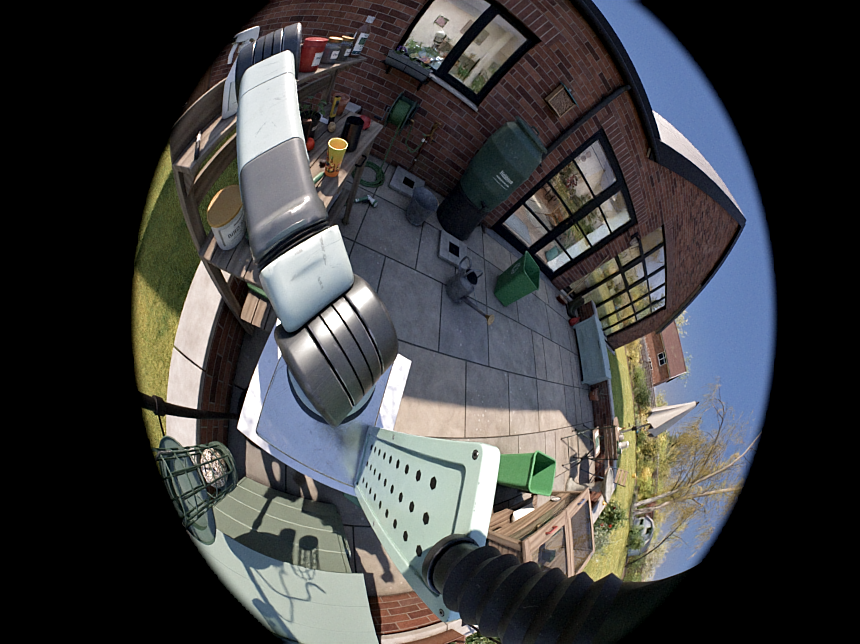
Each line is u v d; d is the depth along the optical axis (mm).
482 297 2267
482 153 1638
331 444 267
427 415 1439
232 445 523
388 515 145
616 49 487
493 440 1722
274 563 152
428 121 1676
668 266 2845
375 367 197
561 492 1319
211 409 389
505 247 3014
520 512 1264
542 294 3337
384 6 547
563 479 2200
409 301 1671
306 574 202
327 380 149
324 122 671
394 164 2082
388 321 205
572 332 3794
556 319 3414
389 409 573
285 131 100
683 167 1061
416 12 676
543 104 1392
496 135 1496
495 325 2251
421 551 92
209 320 399
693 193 1269
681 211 1708
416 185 2164
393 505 147
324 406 146
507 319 2431
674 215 1818
